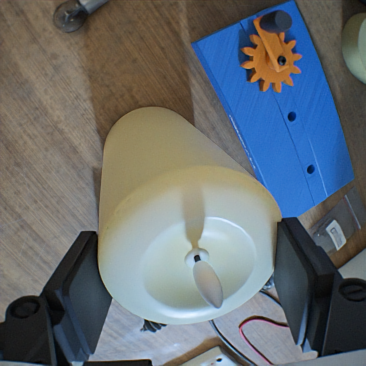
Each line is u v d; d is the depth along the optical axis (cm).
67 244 25.9
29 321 6.9
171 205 9.8
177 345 33.5
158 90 22.8
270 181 25.3
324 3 22.4
